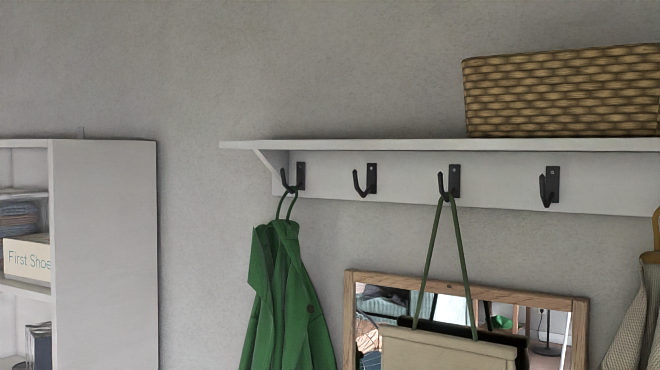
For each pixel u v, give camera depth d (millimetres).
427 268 1112
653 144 811
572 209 1006
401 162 1173
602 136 861
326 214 1296
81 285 1392
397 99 1192
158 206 1581
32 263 1464
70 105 1766
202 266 1504
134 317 1518
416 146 999
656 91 824
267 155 1260
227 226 1452
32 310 1881
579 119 873
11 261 1511
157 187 1580
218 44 1441
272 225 1272
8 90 1940
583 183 995
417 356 1116
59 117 1798
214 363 1497
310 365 1235
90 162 1399
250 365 1256
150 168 1541
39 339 1446
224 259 1463
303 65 1310
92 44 1698
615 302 993
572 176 1004
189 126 1506
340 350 1292
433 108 1151
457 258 1139
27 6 1861
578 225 1019
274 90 1356
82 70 1728
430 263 1169
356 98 1242
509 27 1067
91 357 1421
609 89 847
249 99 1397
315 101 1298
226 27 1425
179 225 1542
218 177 1461
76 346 1387
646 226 964
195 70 1486
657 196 937
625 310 986
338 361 1296
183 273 1542
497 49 1080
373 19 1213
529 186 1043
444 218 1149
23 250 1481
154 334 1572
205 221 1491
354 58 1241
